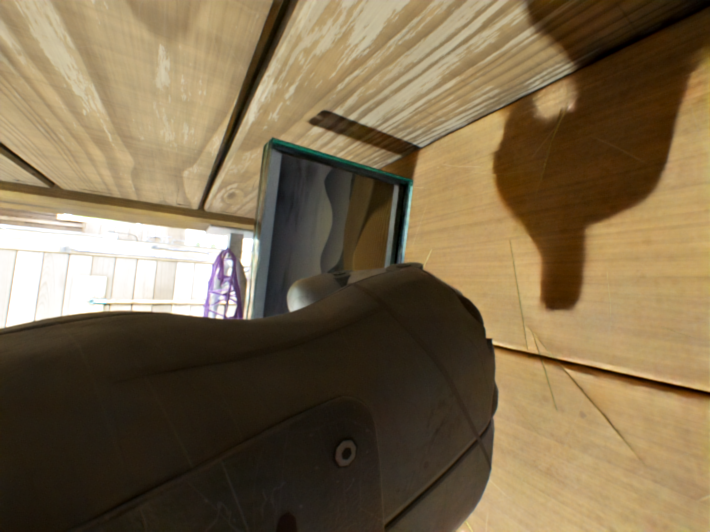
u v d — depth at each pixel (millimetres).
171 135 247
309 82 171
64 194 440
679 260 107
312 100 188
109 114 217
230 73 167
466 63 150
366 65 155
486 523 159
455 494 50
